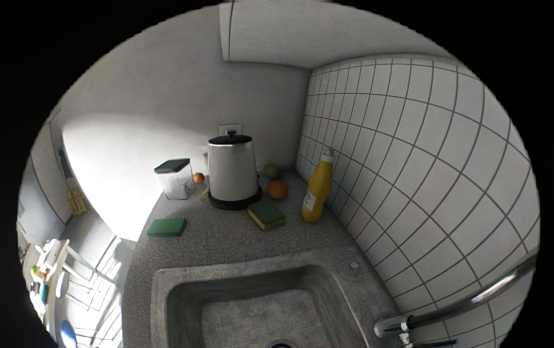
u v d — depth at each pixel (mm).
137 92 208
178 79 245
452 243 136
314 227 413
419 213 196
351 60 166
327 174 315
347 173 367
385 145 228
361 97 221
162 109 321
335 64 220
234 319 346
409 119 151
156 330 166
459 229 123
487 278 62
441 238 156
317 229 408
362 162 305
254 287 347
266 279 325
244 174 379
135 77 142
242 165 357
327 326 320
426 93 85
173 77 229
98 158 318
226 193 402
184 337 211
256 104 424
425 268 185
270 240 366
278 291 416
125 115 258
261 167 662
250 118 467
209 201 449
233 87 344
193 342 230
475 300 52
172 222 357
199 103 360
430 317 109
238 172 365
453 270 129
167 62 156
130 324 155
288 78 349
